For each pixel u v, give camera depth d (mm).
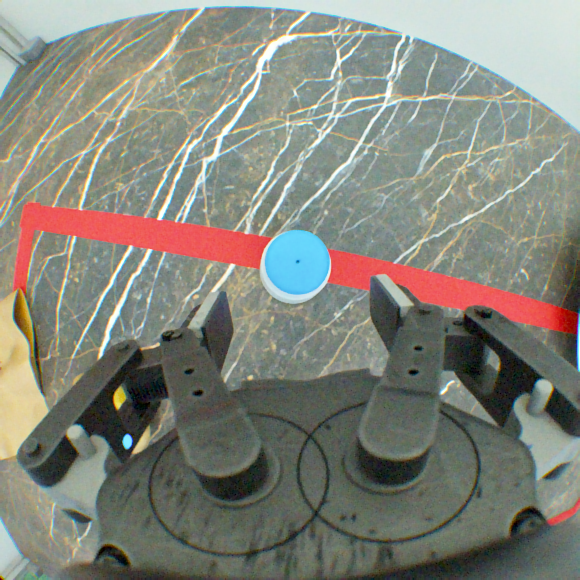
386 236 285
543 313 291
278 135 282
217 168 281
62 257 279
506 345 65
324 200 284
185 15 275
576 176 290
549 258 290
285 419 56
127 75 276
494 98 285
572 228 290
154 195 280
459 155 285
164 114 278
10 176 274
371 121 283
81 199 278
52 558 284
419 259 286
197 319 104
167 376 63
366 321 286
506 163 287
